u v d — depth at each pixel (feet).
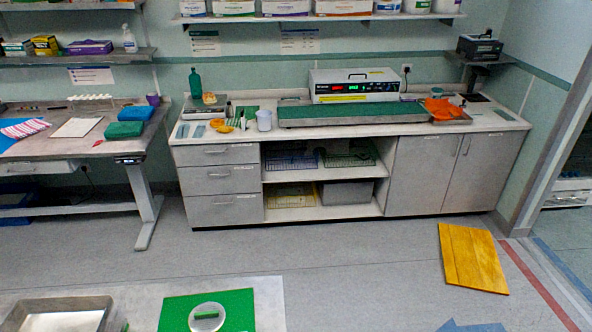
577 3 6.525
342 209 9.110
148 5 7.650
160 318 3.721
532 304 7.169
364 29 8.338
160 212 9.602
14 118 7.871
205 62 8.415
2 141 6.972
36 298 3.685
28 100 8.567
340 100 8.018
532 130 7.774
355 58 8.686
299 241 8.673
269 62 8.574
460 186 8.572
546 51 7.287
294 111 7.740
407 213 8.918
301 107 7.923
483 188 8.675
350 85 7.838
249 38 8.220
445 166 8.188
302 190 9.754
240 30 8.104
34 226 9.141
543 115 7.448
